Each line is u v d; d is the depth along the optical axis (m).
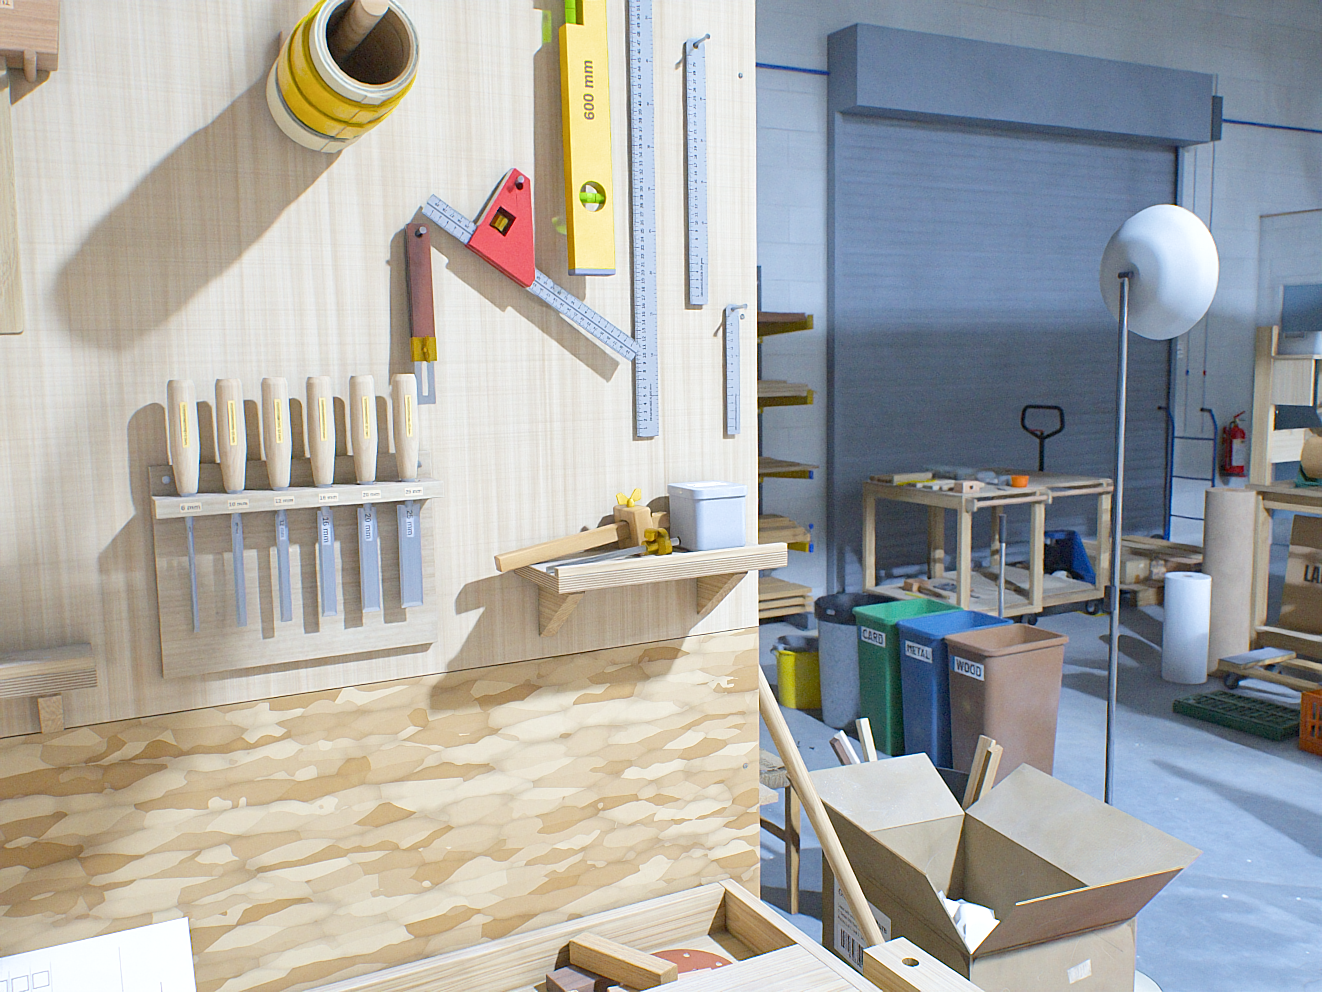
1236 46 8.851
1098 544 6.854
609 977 1.387
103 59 1.133
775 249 7.088
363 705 1.318
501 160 1.331
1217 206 8.927
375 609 1.282
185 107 1.171
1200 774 4.368
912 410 7.644
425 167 1.291
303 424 1.256
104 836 1.203
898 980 1.326
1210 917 3.283
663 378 1.458
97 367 1.157
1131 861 2.337
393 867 1.354
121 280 1.159
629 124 1.402
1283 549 9.042
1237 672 5.345
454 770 1.377
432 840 1.373
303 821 1.299
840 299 7.247
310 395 1.217
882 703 4.611
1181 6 8.530
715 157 1.461
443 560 1.346
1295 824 3.904
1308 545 5.807
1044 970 2.153
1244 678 5.602
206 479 1.204
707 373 1.487
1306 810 4.019
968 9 7.605
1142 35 8.372
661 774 1.513
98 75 1.132
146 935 1.226
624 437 1.440
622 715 1.477
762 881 3.547
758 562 1.390
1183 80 8.186
